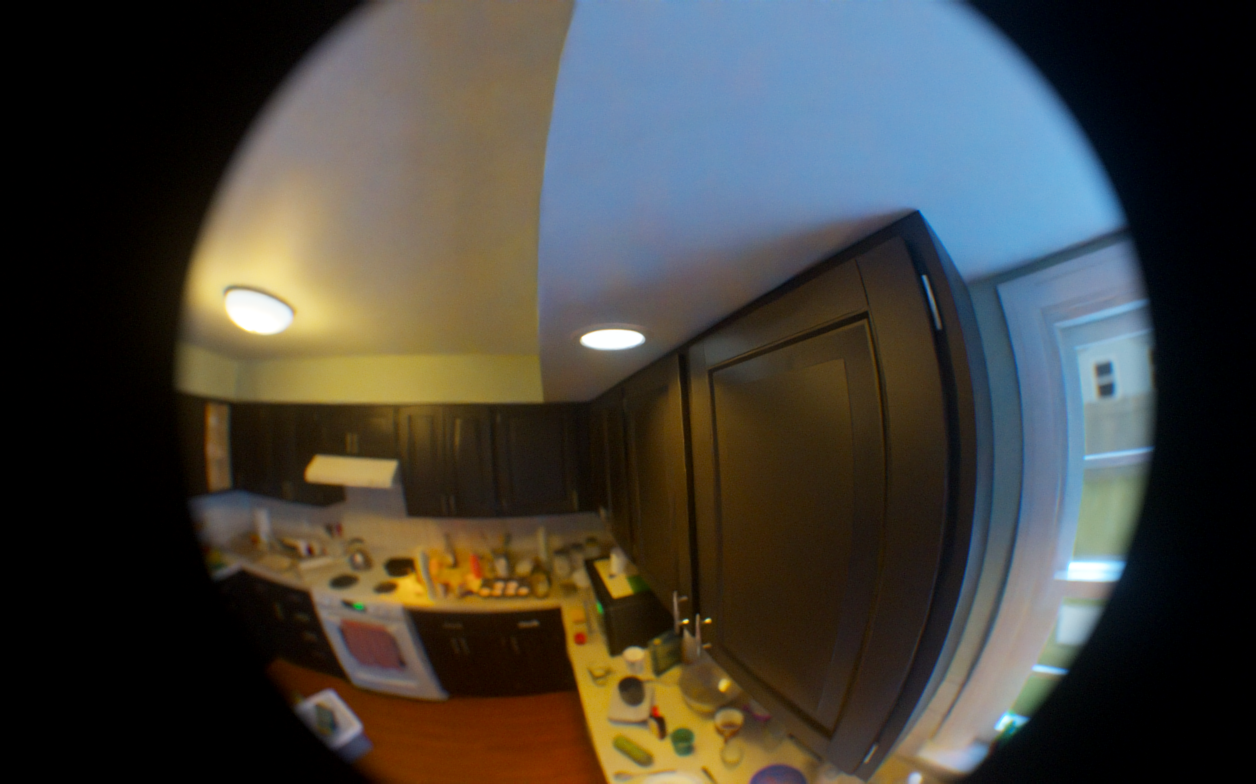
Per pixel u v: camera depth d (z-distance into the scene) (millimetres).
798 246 268
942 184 131
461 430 1493
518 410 1662
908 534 176
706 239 262
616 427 1124
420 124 226
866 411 238
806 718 206
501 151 348
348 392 1136
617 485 1130
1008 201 108
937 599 141
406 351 1296
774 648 301
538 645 1181
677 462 617
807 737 184
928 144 101
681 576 591
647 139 142
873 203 182
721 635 435
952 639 138
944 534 150
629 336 555
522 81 226
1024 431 202
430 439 1396
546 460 1690
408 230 458
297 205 199
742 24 60
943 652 119
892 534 191
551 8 124
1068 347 152
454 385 1481
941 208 159
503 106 259
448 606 1016
